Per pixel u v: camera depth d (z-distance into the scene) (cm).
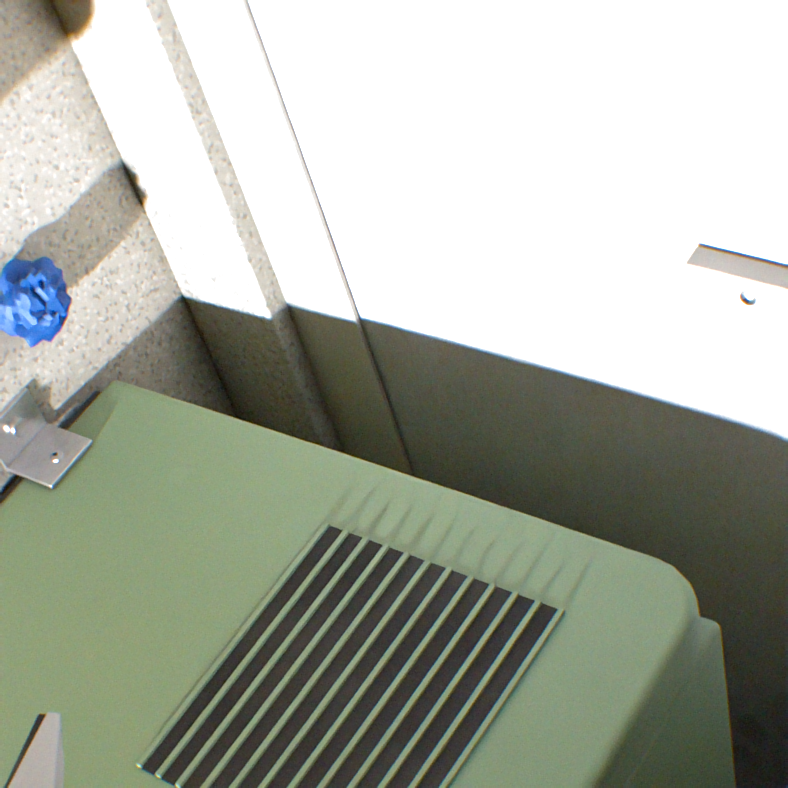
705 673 65.7
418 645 64.7
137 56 71.4
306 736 63.2
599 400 74.9
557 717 60.5
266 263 81.7
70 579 73.1
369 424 89.2
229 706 65.3
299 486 73.0
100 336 82.8
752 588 79.3
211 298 85.5
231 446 76.2
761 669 84.8
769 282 59.3
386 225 74.1
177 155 76.3
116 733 66.0
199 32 69.7
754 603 80.2
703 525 77.7
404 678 63.8
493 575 66.2
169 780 63.5
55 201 76.8
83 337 81.7
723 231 60.6
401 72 64.7
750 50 52.2
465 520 68.7
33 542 75.6
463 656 63.7
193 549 72.2
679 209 61.2
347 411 89.6
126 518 74.9
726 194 58.9
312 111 70.4
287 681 65.2
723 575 80.0
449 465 88.3
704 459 73.4
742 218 59.3
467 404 82.3
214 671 66.6
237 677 66.2
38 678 69.4
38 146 74.5
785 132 54.3
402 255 75.3
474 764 60.1
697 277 61.4
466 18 59.7
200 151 74.8
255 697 65.2
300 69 68.5
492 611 64.9
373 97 67.1
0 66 70.6
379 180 71.7
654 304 66.8
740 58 52.8
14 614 72.6
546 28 57.6
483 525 68.3
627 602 63.3
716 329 65.6
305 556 69.8
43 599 72.7
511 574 66.0
